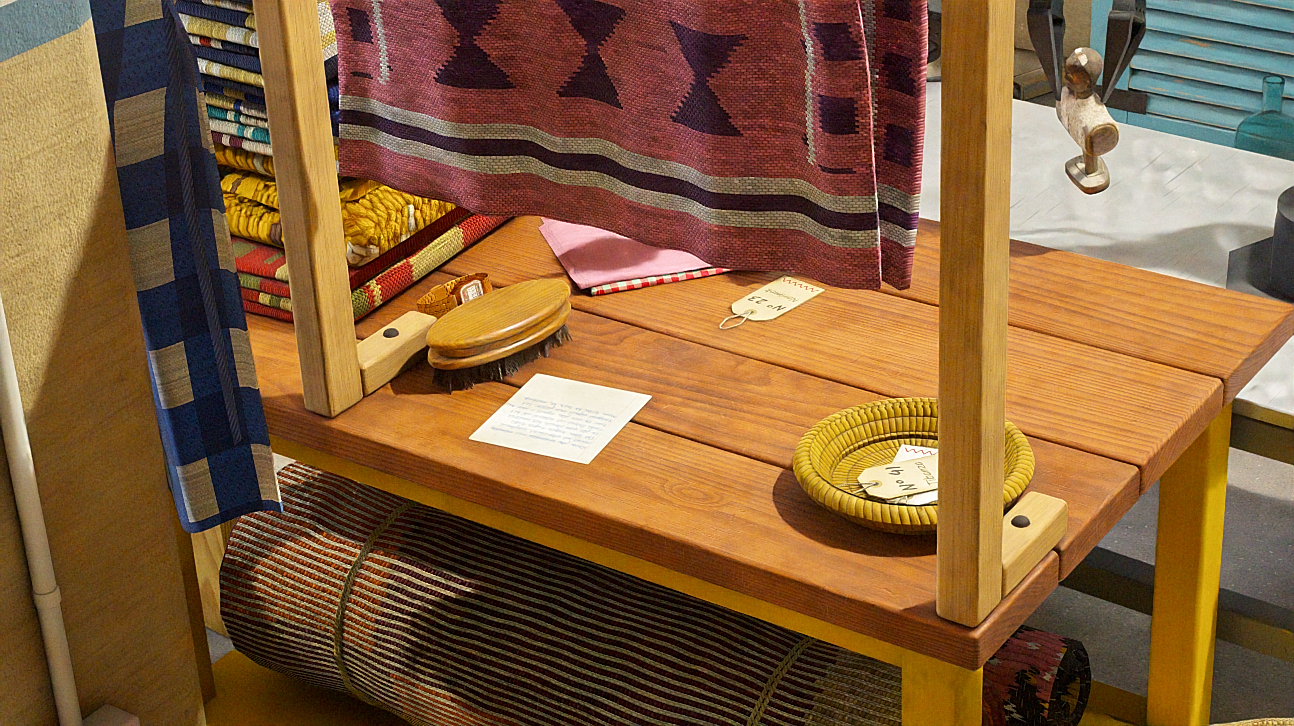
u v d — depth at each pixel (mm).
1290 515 2756
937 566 1684
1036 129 2657
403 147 1789
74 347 1720
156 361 1882
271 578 2253
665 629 2068
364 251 2083
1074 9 3913
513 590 2140
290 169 1887
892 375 2005
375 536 2227
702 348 2060
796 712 1987
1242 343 2024
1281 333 2063
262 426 1908
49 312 1692
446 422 1973
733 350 2058
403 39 1742
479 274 2154
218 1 1973
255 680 2385
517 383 2026
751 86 1595
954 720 1777
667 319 2109
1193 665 2200
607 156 1703
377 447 1957
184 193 1808
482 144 1741
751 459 1900
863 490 1838
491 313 2033
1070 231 2437
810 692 1992
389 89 1774
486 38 1703
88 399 1743
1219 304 2085
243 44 1970
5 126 1620
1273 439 2134
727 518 1828
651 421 1959
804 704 1988
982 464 1630
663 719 2032
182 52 1777
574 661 2081
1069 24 3929
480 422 1970
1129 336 2043
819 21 1528
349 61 1790
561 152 1717
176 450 1917
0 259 1644
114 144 1802
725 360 2040
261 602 2260
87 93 1673
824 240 1608
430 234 2186
